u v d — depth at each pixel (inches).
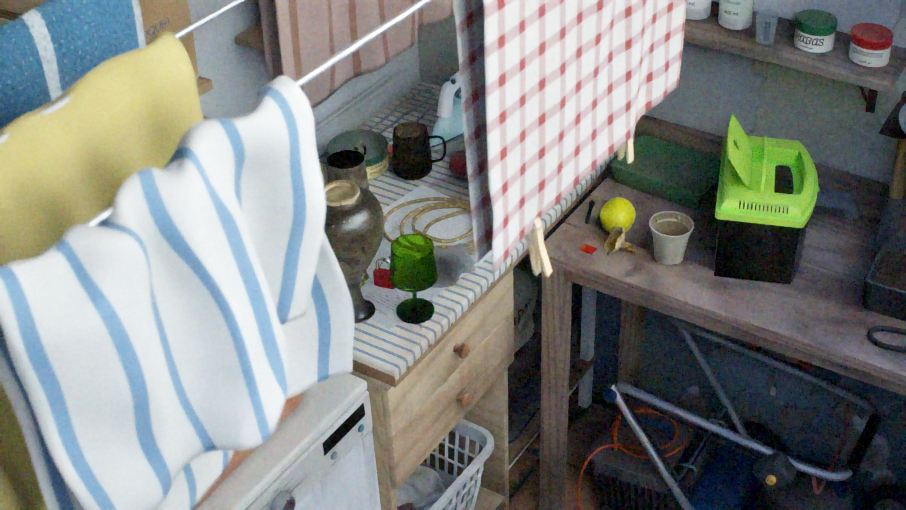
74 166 30.51
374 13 49.44
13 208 29.07
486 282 95.05
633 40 47.44
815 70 90.77
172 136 33.57
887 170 99.47
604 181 107.51
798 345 88.83
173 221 26.74
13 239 29.37
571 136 45.24
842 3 94.11
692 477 112.92
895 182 93.62
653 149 110.12
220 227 28.19
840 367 89.01
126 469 27.74
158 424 27.83
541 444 112.85
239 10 97.16
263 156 29.48
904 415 111.43
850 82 89.54
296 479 82.66
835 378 114.06
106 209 25.96
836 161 101.95
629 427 117.56
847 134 99.97
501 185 41.22
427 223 101.60
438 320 90.94
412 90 121.39
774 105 102.68
